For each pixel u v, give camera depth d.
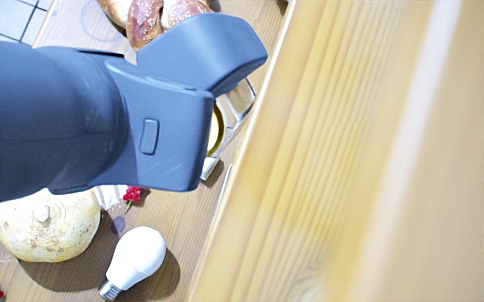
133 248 0.789
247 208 0.370
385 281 0.078
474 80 0.084
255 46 0.481
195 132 0.399
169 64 0.455
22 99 0.315
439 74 0.084
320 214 0.375
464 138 0.083
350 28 0.398
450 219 0.081
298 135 0.382
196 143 0.400
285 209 0.373
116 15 0.859
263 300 0.362
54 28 0.883
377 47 0.398
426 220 0.080
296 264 0.368
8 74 0.314
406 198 0.080
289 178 0.376
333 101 0.388
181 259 0.851
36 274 0.824
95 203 0.795
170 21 0.839
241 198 0.371
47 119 0.330
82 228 0.775
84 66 0.382
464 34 0.085
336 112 0.387
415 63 0.087
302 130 0.383
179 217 0.861
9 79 0.312
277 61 0.388
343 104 0.389
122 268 0.794
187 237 0.857
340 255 0.089
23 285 0.819
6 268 0.820
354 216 0.089
